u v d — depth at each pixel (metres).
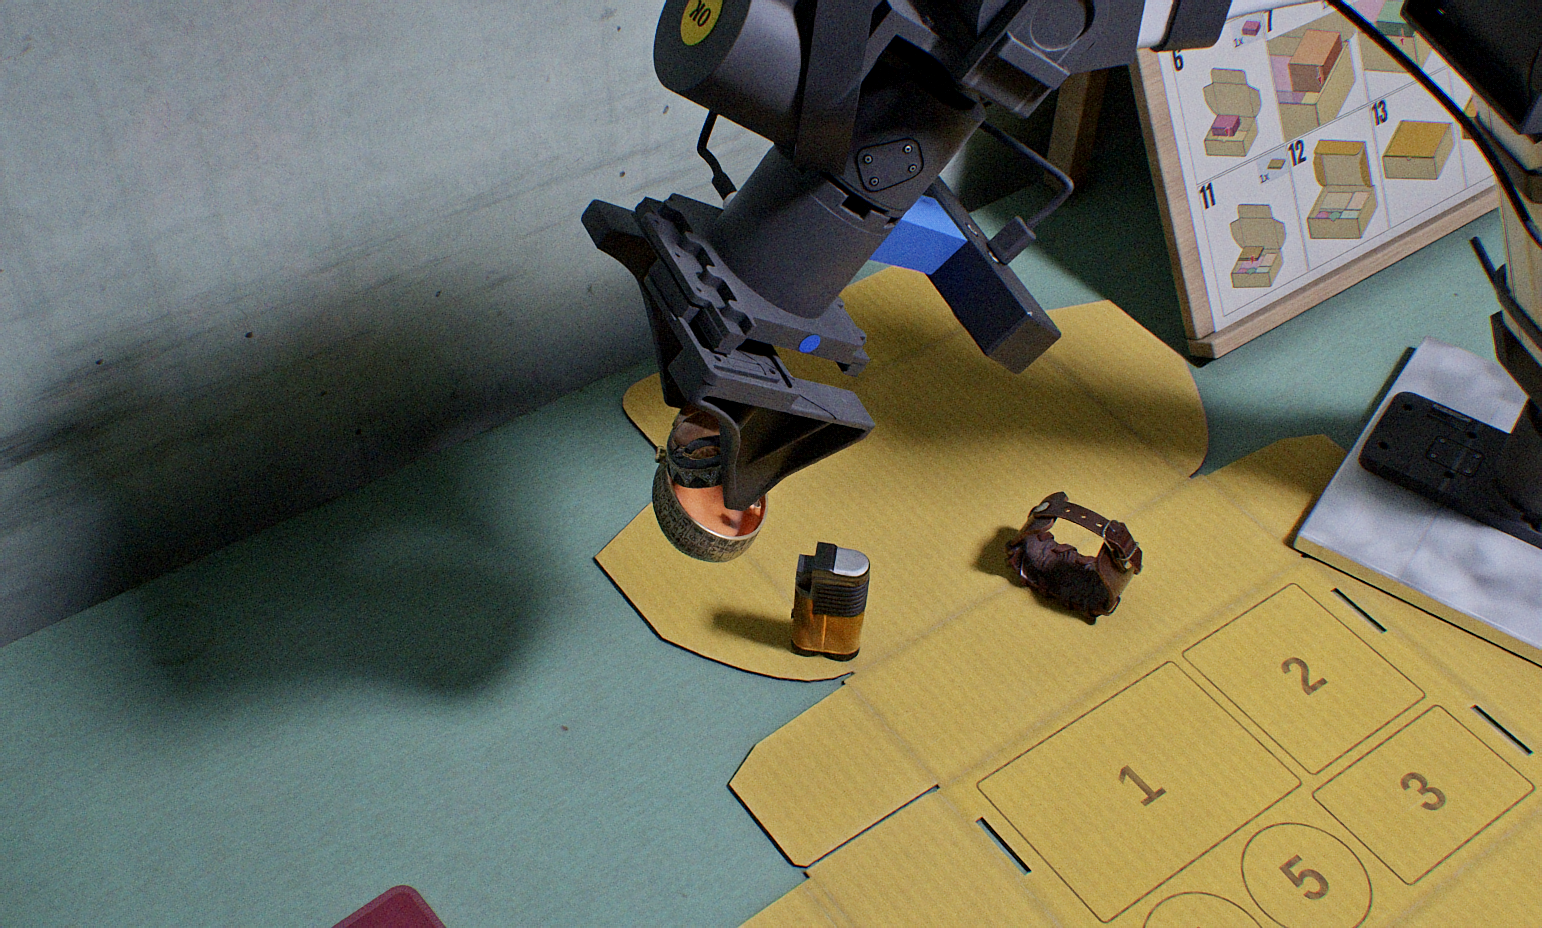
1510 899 0.835
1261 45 1.071
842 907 0.817
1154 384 1.076
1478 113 0.776
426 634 0.923
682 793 0.861
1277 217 1.101
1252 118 1.076
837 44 0.586
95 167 0.792
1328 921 0.823
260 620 0.925
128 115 0.785
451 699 0.894
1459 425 1.025
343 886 0.818
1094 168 1.233
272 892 0.815
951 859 0.837
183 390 0.903
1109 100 1.251
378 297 0.944
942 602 0.948
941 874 0.831
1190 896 0.829
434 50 0.864
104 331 0.850
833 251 0.654
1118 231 1.184
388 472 1.036
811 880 0.827
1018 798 0.863
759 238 0.656
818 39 0.586
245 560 0.953
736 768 0.872
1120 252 1.169
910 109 0.622
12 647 0.907
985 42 0.594
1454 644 0.942
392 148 0.886
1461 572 0.959
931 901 0.821
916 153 0.633
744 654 0.918
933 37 0.602
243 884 0.817
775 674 0.910
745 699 0.901
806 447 0.726
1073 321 1.114
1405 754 0.891
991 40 0.592
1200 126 1.055
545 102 0.928
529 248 0.990
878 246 0.670
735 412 0.668
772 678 0.911
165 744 0.869
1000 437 1.038
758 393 0.651
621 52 0.939
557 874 0.827
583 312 1.052
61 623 0.919
